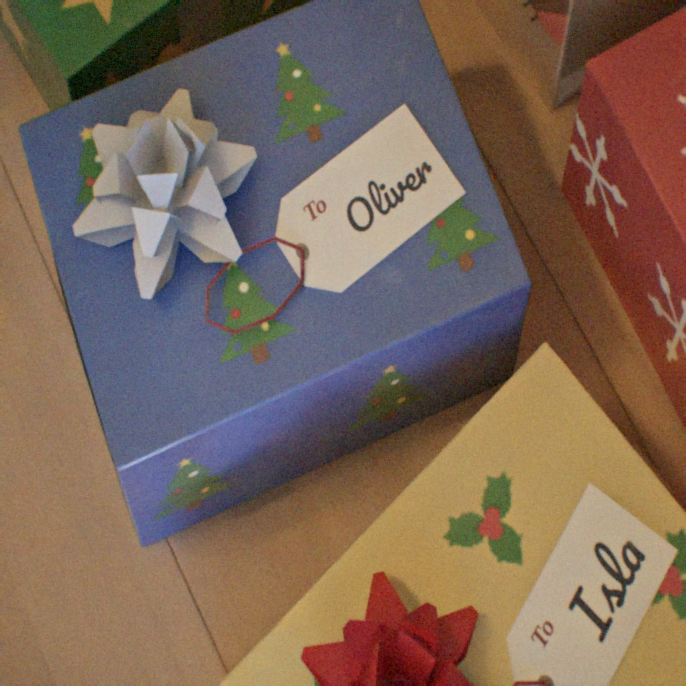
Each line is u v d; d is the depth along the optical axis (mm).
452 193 622
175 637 648
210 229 602
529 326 693
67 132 632
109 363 600
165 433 591
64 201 622
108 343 603
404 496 605
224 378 598
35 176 626
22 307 695
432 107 635
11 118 726
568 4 658
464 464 609
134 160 591
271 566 658
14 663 644
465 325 616
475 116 726
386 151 628
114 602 653
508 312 624
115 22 660
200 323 605
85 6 663
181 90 626
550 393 618
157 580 656
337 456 669
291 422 620
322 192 622
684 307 629
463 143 630
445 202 621
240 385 597
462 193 622
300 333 604
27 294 697
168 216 589
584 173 678
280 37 646
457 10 744
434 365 635
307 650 575
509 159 719
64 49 656
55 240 617
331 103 636
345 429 649
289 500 667
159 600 653
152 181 585
